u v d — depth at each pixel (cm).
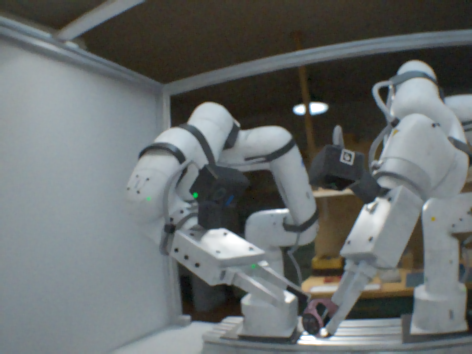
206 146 56.8
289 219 72.4
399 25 214.7
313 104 341.9
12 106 56.7
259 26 224.1
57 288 63.0
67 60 69.5
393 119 40.5
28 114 60.5
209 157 56.8
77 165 72.8
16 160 57.4
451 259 57.9
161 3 184.7
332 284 167.9
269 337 70.6
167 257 98.5
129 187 47.2
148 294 90.1
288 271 385.8
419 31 220.2
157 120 101.8
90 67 76.2
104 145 81.3
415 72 48.3
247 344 71.7
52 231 64.3
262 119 460.9
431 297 58.9
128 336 80.0
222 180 42.6
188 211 47.5
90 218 74.9
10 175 55.9
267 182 454.7
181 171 50.2
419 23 207.8
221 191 43.7
